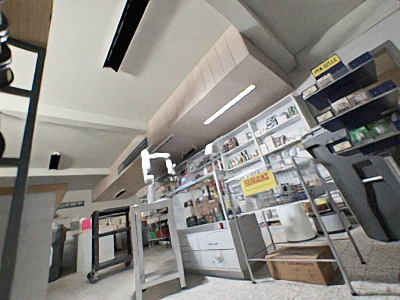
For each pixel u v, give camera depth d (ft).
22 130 11.271
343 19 9.047
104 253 13.186
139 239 6.341
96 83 9.249
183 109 10.267
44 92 9.019
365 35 8.342
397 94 3.145
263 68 8.137
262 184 4.397
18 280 2.149
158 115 12.570
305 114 9.902
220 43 8.407
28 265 2.249
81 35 6.972
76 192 25.930
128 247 11.469
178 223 12.933
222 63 8.189
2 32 2.033
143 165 7.115
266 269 5.037
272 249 6.844
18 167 2.370
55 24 6.436
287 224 7.257
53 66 7.870
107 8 6.354
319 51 9.748
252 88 9.209
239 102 10.333
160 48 8.261
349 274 3.681
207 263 5.595
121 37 7.280
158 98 11.455
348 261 4.271
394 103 3.552
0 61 2.291
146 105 11.824
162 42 8.013
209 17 7.473
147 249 17.443
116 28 6.775
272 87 9.703
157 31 7.510
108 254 13.314
